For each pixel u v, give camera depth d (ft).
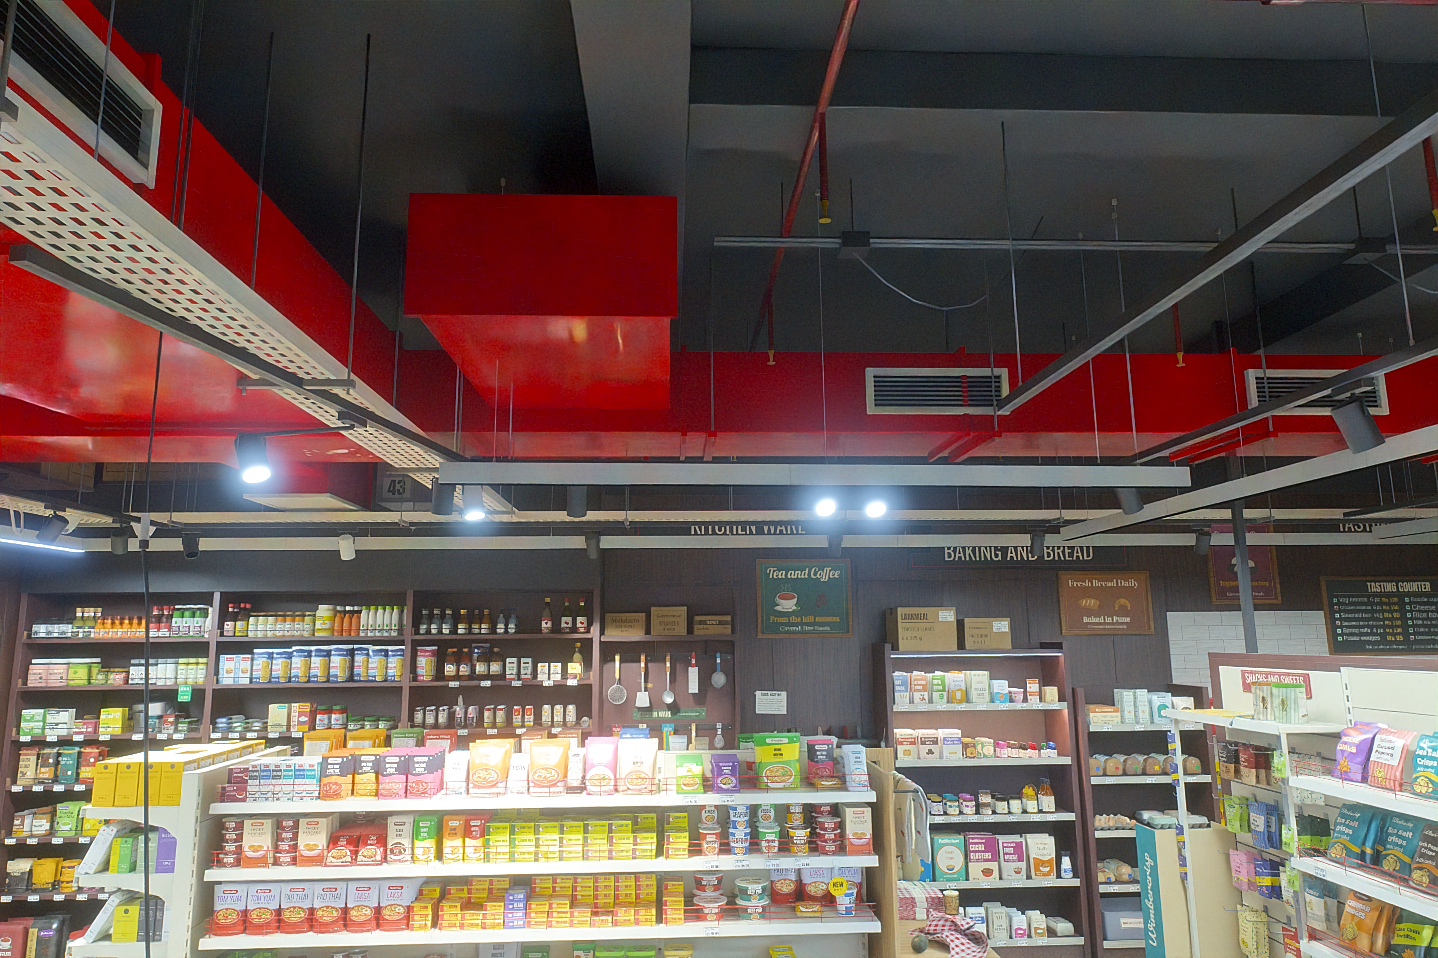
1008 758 19.676
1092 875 19.203
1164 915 15.216
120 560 19.454
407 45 8.449
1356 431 7.661
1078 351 6.991
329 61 8.672
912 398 13.034
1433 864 10.690
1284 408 8.681
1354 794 11.412
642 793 12.336
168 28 8.183
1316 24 8.280
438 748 12.810
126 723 19.304
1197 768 19.968
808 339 16.977
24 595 19.301
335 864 11.981
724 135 8.920
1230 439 13.415
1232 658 15.639
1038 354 13.317
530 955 12.783
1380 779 11.588
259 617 19.623
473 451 14.059
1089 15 8.130
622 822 12.274
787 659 21.108
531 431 12.774
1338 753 12.441
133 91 6.396
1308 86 8.729
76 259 5.286
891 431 13.018
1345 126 8.867
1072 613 21.566
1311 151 9.325
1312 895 13.063
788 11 8.039
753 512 17.238
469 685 20.635
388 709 20.464
